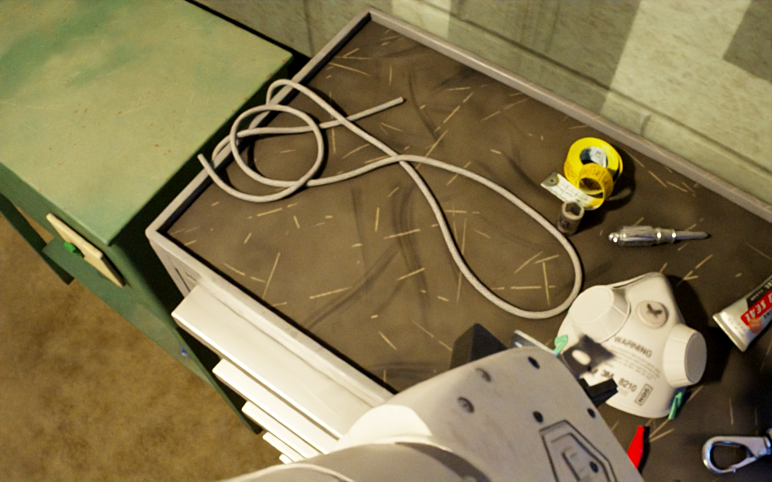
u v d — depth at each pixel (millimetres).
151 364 1512
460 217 565
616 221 559
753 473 451
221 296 548
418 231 559
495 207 569
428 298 529
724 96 506
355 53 663
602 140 602
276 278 541
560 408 217
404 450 153
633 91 562
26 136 733
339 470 135
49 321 1570
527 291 529
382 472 138
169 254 551
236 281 540
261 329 552
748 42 457
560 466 193
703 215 560
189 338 952
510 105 625
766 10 429
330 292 533
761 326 492
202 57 784
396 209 570
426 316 521
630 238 536
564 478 190
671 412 467
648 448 464
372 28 680
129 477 1384
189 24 814
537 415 202
